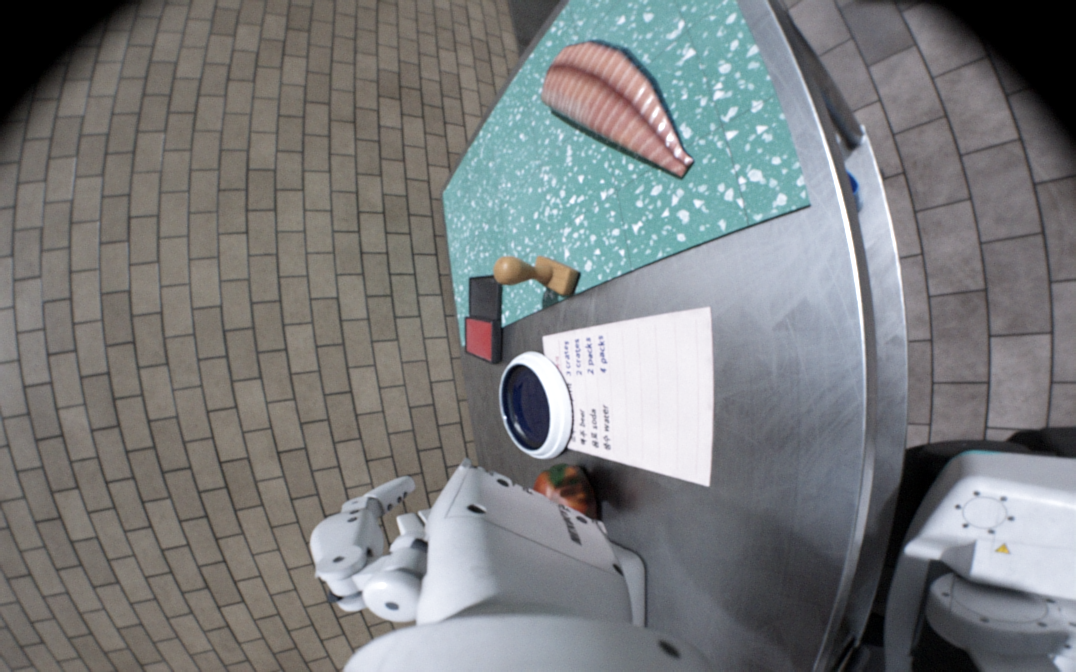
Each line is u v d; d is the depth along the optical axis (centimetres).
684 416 24.3
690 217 19.5
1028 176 25.5
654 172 20.5
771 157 13.9
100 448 36.4
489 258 45.2
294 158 46.3
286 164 45.8
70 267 31.0
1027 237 29.0
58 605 31.5
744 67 12.6
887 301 41.4
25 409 29.6
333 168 50.1
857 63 37.6
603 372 31.0
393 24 48.6
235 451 47.9
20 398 29.0
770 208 15.1
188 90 33.8
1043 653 16.1
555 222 31.4
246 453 48.8
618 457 31.7
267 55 38.6
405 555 8.8
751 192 15.6
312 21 40.4
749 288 18.0
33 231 26.6
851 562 16.1
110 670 34.9
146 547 40.3
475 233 47.4
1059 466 22.2
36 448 30.8
